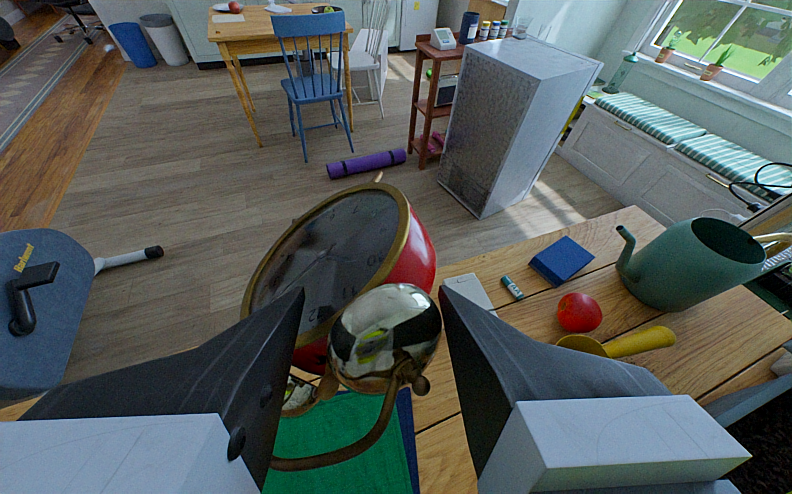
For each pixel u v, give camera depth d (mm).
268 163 2084
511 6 1765
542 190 2011
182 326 1283
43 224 1625
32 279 929
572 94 1297
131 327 1271
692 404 54
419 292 99
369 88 2671
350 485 312
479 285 456
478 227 1754
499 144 1402
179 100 2647
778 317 471
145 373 59
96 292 1373
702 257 386
